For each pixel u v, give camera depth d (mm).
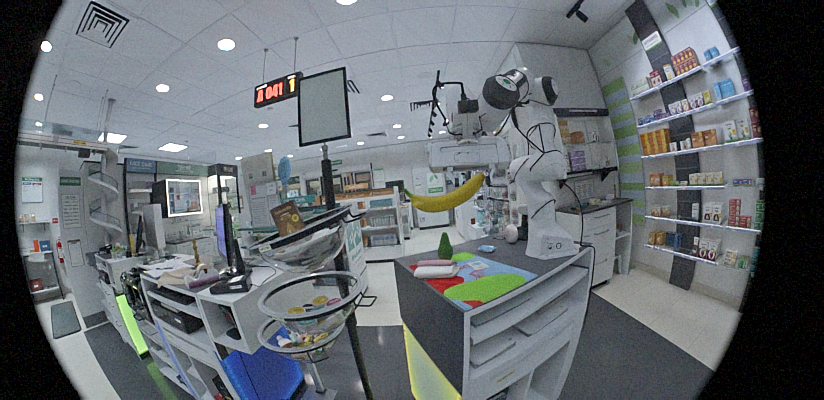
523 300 603
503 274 648
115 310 792
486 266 744
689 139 700
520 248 862
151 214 1248
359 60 2457
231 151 5302
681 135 830
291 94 1765
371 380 1215
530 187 759
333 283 2397
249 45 1704
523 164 771
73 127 977
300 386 1092
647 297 1001
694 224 657
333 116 820
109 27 485
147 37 917
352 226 2688
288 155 7160
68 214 715
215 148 4692
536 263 665
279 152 6528
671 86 812
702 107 460
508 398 606
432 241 5332
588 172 1811
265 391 784
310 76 831
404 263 946
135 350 758
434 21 1834
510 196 2293
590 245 648
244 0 1133
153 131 2627
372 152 7869
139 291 677
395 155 7770
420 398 864
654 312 785
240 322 591
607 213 1569
